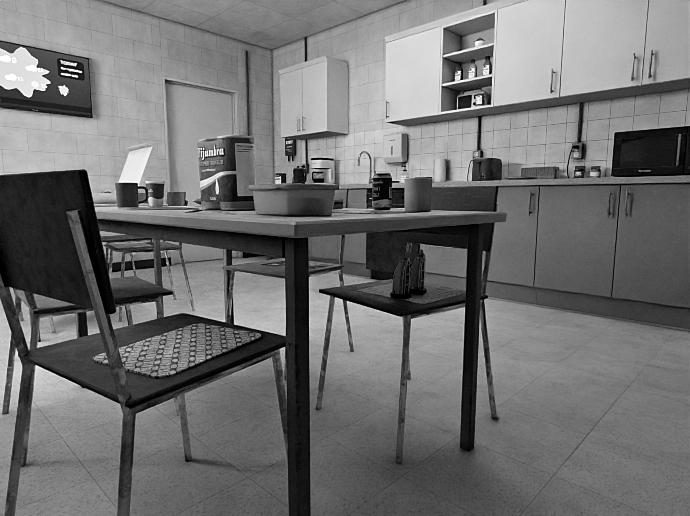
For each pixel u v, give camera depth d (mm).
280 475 1277
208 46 5284
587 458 1364
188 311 3116
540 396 1790
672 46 2757
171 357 913
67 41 4271
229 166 1357
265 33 5322
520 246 3273
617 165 2884
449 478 1265
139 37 4728
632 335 2591
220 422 1577
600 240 2906
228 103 5624
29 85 4033
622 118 3253
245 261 5571
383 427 1545
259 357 977
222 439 1466
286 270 843
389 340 2490
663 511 1133
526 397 1781
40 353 946
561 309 3175
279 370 1029
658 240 2689
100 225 1525
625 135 2839
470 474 1283
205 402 1731
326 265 2187
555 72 3232
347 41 5002
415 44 4017
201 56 5234
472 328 1348
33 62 4038
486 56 3685
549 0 3216
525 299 3350
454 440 1463
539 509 1140
